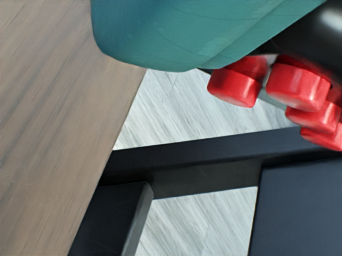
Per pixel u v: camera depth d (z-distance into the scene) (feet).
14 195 0.772
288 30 0.190
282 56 0.204
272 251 1.282
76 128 0.921
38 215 0.801
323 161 1.438
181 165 1.547
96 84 0.996
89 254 1.448
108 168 1.624
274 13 0.168
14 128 0.803
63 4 0.970
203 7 0.164
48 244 0.804
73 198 0.874
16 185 0.780
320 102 0.213
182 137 7.213
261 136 1.532
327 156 1.442
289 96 0.212
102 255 1.432
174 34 0.177
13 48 0.839
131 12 0.183
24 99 0.834
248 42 0.184
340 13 0.188
